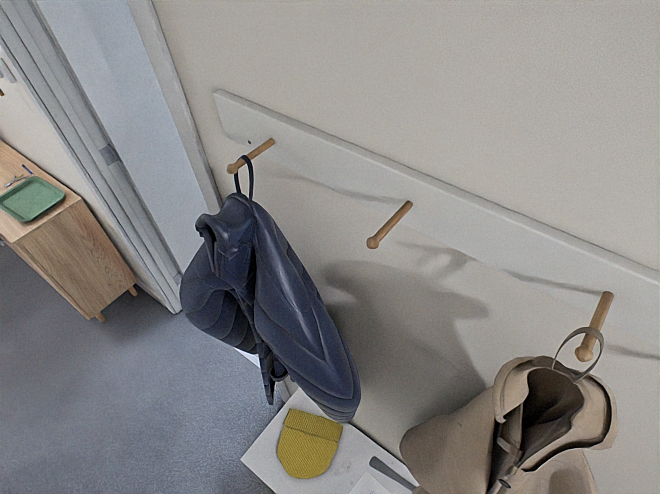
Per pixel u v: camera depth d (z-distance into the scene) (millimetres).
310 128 660
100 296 2375
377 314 937
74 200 2016
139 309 2558
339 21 510
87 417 2158
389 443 1519
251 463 1546
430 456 907
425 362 942
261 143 749
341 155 635
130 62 1585
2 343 2458
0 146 2331
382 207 654
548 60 396
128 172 1798
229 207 737
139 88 1658
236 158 881
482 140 493
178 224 2143
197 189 2126
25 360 2381
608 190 439
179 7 681
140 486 1943
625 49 354
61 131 1565
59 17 1353
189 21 688
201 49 716
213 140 893
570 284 523
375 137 596
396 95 528
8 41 1319
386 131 577
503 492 705
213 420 2115
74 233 2084
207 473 1963
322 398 892
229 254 704
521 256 543
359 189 661
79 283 2230
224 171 953
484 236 560
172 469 1981
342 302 1009
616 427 502
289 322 782
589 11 353
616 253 480
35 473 2002
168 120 1820
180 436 2074
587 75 384
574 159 440
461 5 412
